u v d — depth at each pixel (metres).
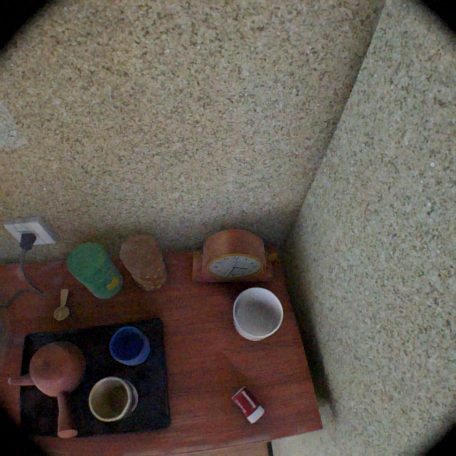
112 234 0.600
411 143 0.271
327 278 0.496
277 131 0.429
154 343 0.522
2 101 0.306
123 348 0.497
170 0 0.256
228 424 0.451
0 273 0.576
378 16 0.290
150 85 0.336
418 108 0.254
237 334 0.550
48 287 0.571
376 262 0.350
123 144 0.406
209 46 0.306
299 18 0.289
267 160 0.479
